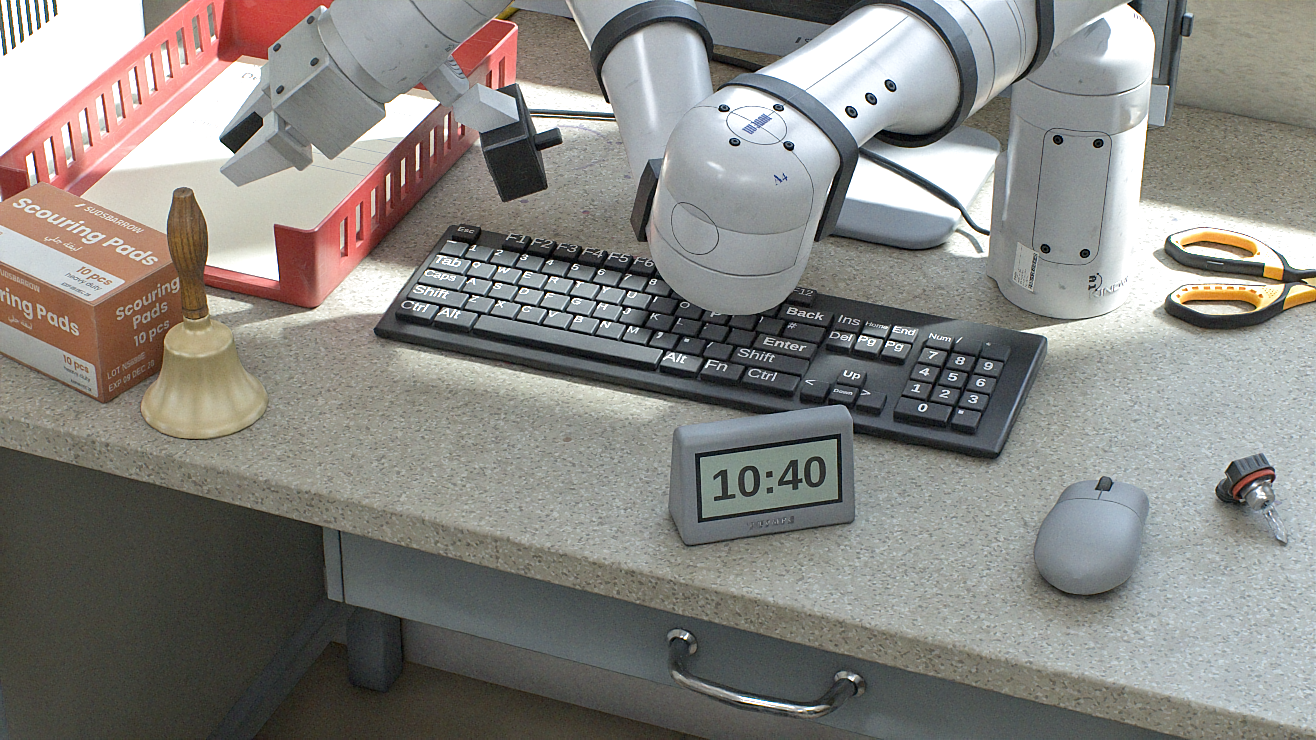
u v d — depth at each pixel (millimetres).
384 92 1911
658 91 1736
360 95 1905
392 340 2030
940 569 1815
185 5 2316
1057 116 1978
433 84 1961
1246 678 1727
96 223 2010
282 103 1900
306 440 1928
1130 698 1723
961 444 1912
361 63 1892
